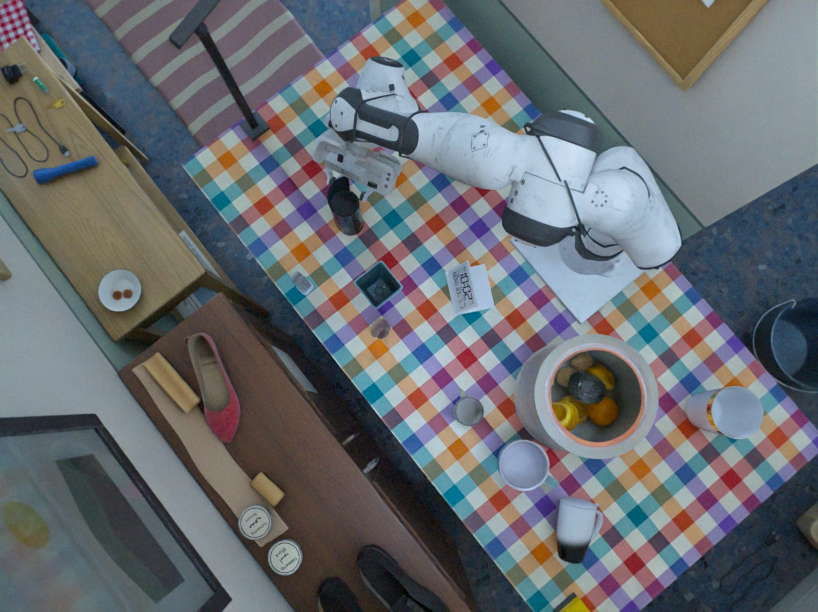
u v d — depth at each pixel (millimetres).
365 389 1531
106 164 1602
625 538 1485
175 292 1558
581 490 1499
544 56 1556
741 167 1233
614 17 1248
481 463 1508
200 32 1179
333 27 2511
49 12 2521
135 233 1578
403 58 1644
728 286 2371
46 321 1285
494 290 1563
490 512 1493
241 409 1402
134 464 1180
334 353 1543
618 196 963
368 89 1234
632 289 1563
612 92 1422
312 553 1361
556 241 997
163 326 2078
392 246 1578
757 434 1516
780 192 2420
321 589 1323
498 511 1493
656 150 1430
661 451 1511
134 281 1547
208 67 2482
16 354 1079
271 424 1397
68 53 2497
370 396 1529
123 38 2494
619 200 964
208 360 1384
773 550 2245
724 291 2369
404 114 1062
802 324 2310
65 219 1583
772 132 1106
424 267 1571
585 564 1477
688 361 1539
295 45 2489
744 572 2235
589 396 1407
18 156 1602
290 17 2505
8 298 1204
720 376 1535
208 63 2484
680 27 1107
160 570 957
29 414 981
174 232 1579
